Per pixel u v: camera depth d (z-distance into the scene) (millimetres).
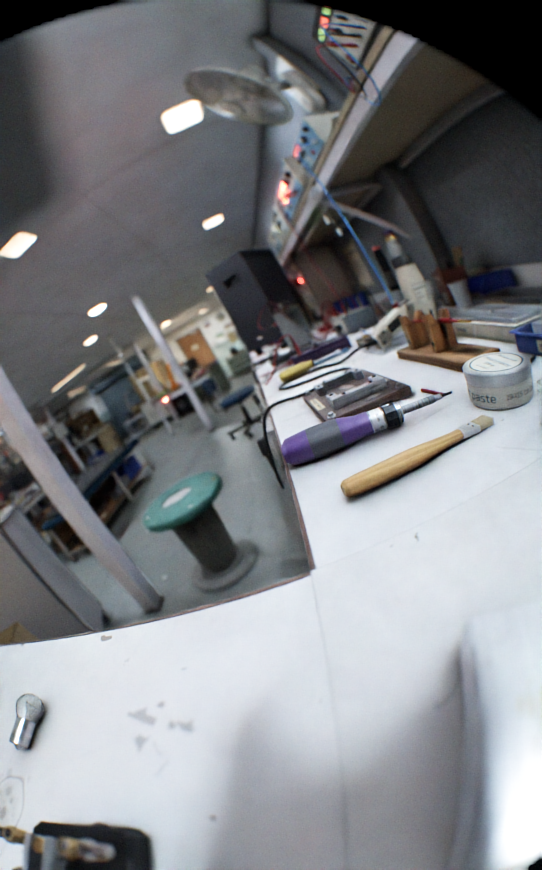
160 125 809
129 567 1513
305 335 1118
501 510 127
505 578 98
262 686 131
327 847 50
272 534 1676
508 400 179
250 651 154
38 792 105
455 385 271
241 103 532
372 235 1056
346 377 433
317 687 116
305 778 80
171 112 722
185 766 105
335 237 1426
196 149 1129
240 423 4088
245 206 2281
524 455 140
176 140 982
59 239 1485
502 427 174
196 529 1443
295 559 1410
